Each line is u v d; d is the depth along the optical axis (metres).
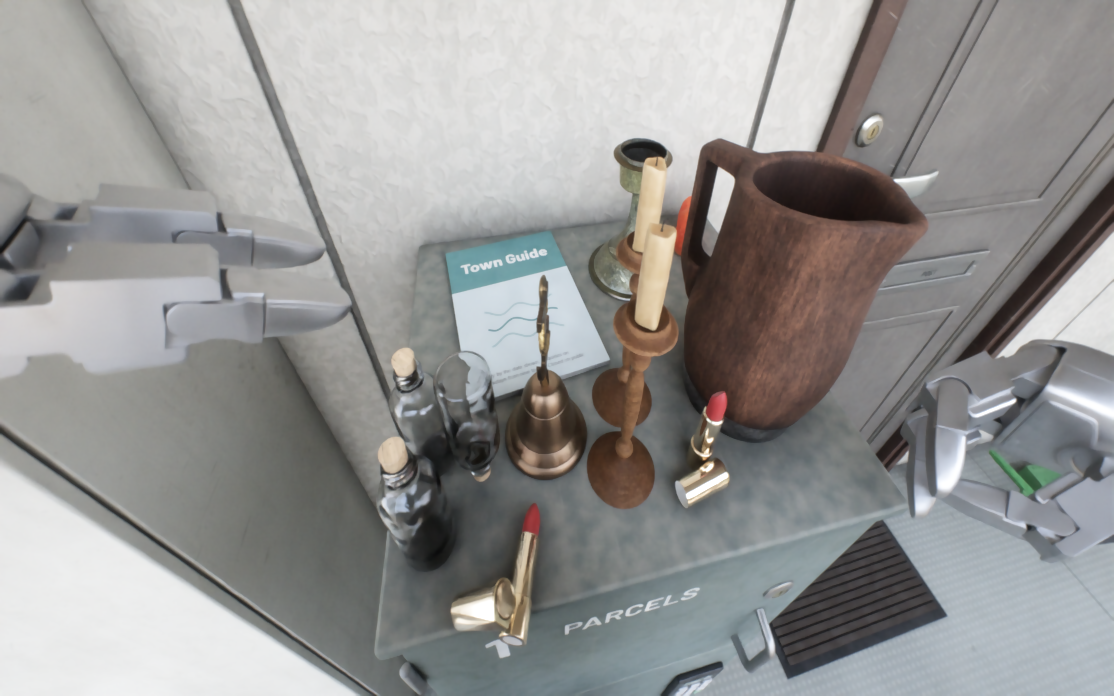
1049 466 0.255
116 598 0.366
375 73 0.408
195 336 0.131
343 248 0.510
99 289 0.113
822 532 0.302
